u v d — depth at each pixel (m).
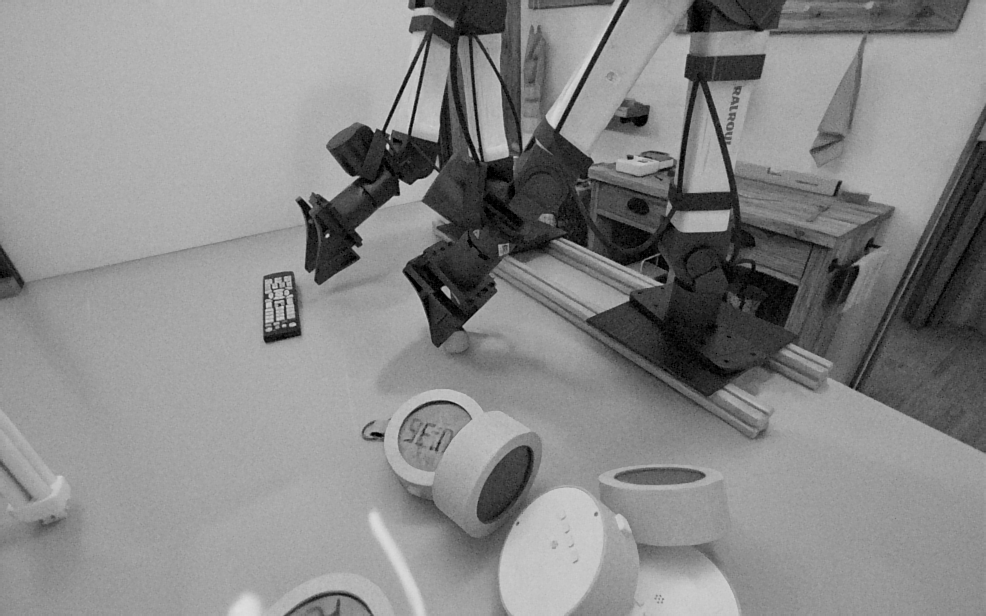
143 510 0.435
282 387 0.585
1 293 0.791
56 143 0.795
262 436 0.514
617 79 0.447
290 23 0.912
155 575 0.382
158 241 0.938
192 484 0.460
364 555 0.395
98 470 0.476
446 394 0.469
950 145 1.230
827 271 1.279
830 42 1.366
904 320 2.376
